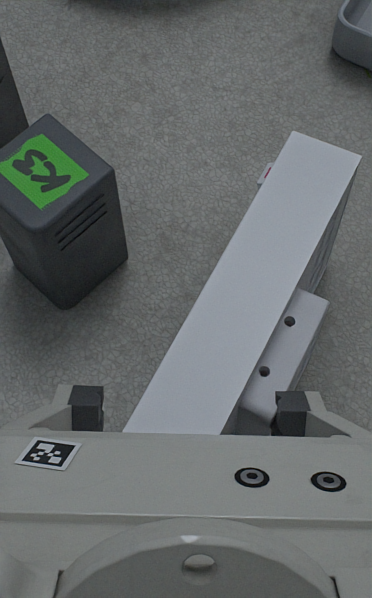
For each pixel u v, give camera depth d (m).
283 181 0.260
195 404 0.227
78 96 0.378
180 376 0.231
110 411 0.313
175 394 0.229
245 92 0.379
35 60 0.387
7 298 0.333
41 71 0.384
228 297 0.242
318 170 0.261
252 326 0.237
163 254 0.342
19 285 0.336
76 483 0.172
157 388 0.230
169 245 0.344
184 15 0.400
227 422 0.233
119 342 0.325
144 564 0.134
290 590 0.136
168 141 0.367
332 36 0.385
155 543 0.133
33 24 0.397
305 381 0.318
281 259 0.247
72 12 0.400
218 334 0.236
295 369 0.246
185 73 0.384
